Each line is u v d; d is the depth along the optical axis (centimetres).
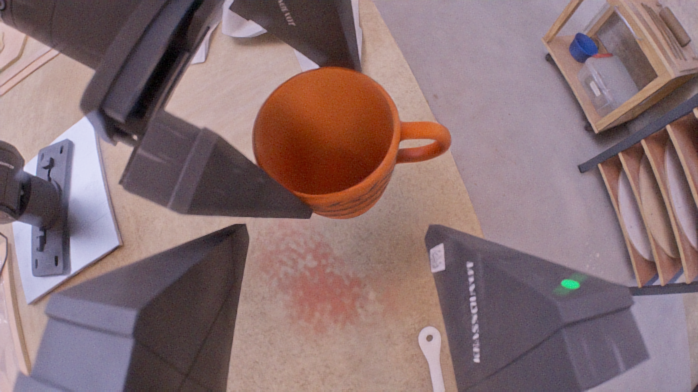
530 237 112.4
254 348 29.6
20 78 38.4
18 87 38.4
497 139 123.3
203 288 8.3
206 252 8.9
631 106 90.3
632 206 101.8
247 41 39.8
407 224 33.6
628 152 95.5
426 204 34.2
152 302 5.4
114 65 6.5
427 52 134.2
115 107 7.0
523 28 143.3
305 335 30.2
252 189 10.8
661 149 81.7
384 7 141.6
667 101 98.3
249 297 31.1
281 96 17.8
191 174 8.0
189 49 9.7
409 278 32.0
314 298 31.3
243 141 35.7
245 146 35.5
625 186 104.2
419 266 32.4
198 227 32.8
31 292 28.3
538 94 131.1
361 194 15.7
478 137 123.2
